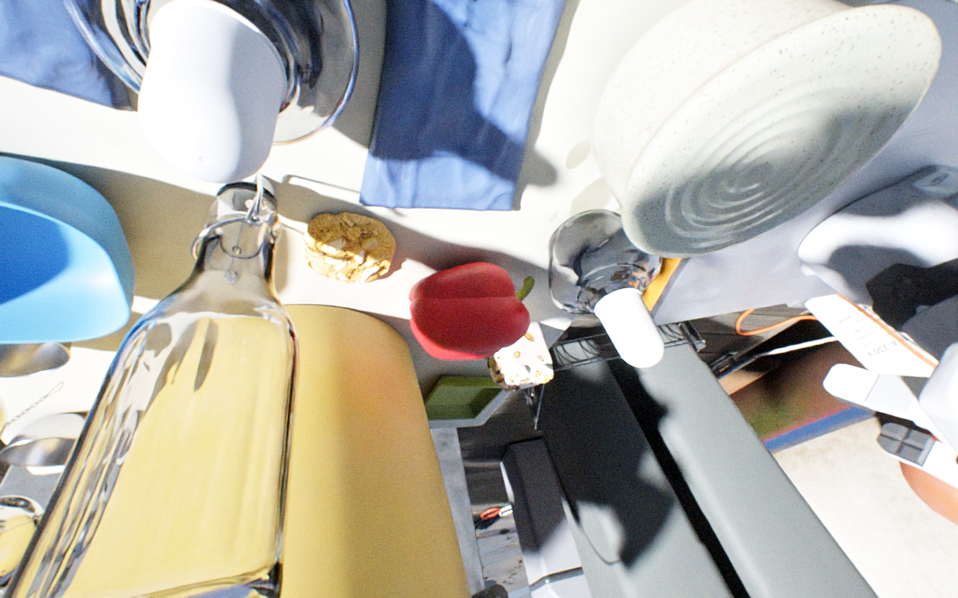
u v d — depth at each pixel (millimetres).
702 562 1023
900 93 186
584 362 1345
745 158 194
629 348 272
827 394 2374
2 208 227
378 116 225
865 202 586
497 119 238
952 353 197
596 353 1368
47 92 198
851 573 1013
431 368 461
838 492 2097
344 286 328
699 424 1210
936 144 538
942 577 1777
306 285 319
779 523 1063
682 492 1217
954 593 1749
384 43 205
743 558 1039
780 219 235
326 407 276
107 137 215
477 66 216
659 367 1324
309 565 217
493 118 237
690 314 751
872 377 249
